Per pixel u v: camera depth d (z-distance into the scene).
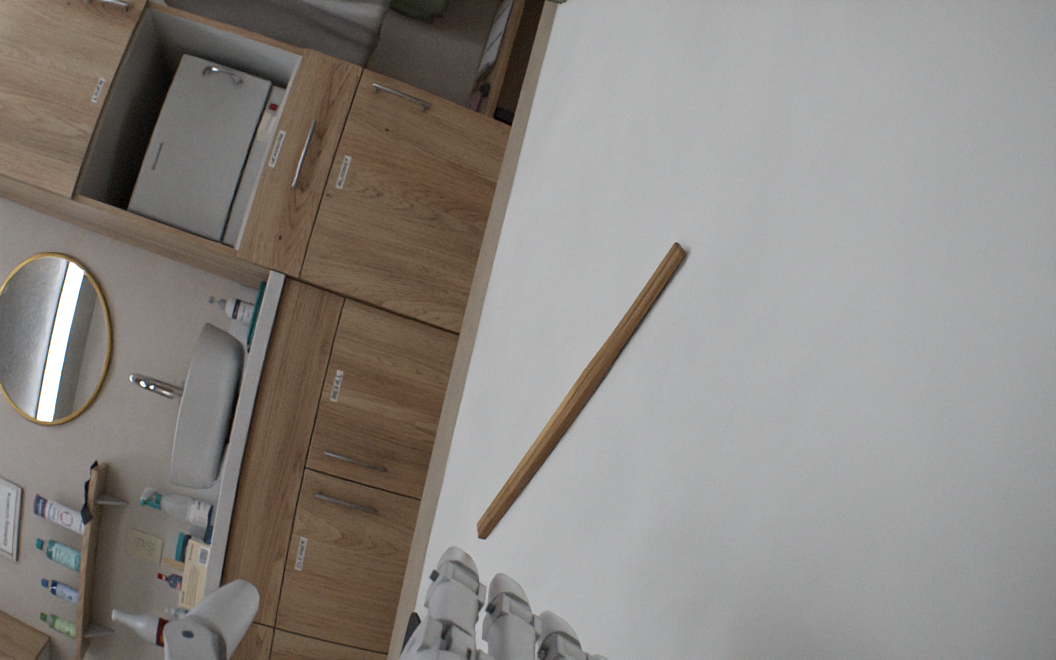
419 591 0.569
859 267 0.211
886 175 0.206
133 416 1.839
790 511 0.213
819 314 0.225
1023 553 0.124
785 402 0.230
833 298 0.220
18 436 1.669
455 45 2.279
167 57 1.669
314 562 1.509
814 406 0.216
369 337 1.585
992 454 0.143
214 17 1.834
